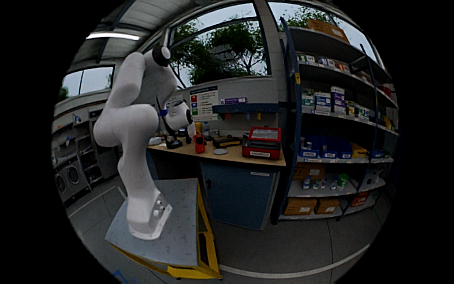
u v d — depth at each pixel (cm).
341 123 74.2
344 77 38.7
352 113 42.4
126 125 19.3
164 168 122.5
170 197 40.3
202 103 124.1
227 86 108.1
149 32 104.0
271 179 60.8
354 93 52.3
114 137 18.7
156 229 22.8
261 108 84.1
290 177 72.1
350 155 49.1
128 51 135.6
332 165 89.2
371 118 34.5
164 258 14.0
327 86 70.7
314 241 52.4
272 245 65.8
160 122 162.8
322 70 45.6
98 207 64.4
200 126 121.7
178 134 132.3
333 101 49.9
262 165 55.8
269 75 90.9
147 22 73.5
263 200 67.2
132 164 22.7
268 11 56.6
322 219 73.5
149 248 15.5
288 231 76.7
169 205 34.6
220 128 125.5
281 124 103.1
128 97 22.8
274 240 70.9
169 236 22.2
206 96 119.6
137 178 24.1
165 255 15.1
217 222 101.0
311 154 63.9
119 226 17.6
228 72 614.3
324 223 67.0
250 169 64.0
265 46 88.7
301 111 57.7
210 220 103.6
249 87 100.5
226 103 97.5
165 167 124.1
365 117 35.8
